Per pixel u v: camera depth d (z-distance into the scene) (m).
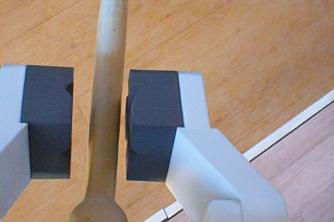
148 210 1.667
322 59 1.767
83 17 1.355
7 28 1.280
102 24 0.149
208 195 0.122
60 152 0.128
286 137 1.819
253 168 0.118
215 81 1.605
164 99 0.128
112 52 0.146
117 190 1.588
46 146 0.126
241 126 1.712
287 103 1.766
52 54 1.353
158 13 1.443
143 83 0.131
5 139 0.116
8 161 0.119
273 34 1.639
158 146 0.128
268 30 1.626
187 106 0.127
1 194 0.122
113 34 0.148
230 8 1.538
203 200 0.125
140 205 1.646
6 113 0.121
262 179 0.116
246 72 1.645
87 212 0.128
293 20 1.655
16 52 1.310
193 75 0.133
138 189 1.621
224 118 1.670
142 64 1.477
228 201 0.112
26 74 0.128
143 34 1.446
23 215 1.479
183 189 0.130
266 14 1.601
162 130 0.124
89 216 0.127
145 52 1.468
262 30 1.616
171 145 0.128
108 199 0.132
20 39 1.304
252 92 1.683
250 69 1.648
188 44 1.519
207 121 0.125
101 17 0.151
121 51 0.147
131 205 1.631
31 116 0.121
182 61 1.530
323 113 1.859
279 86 1.724
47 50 1.344
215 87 1.613
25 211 1.477
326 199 2.035
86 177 0.135
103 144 0.136
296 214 1.986
